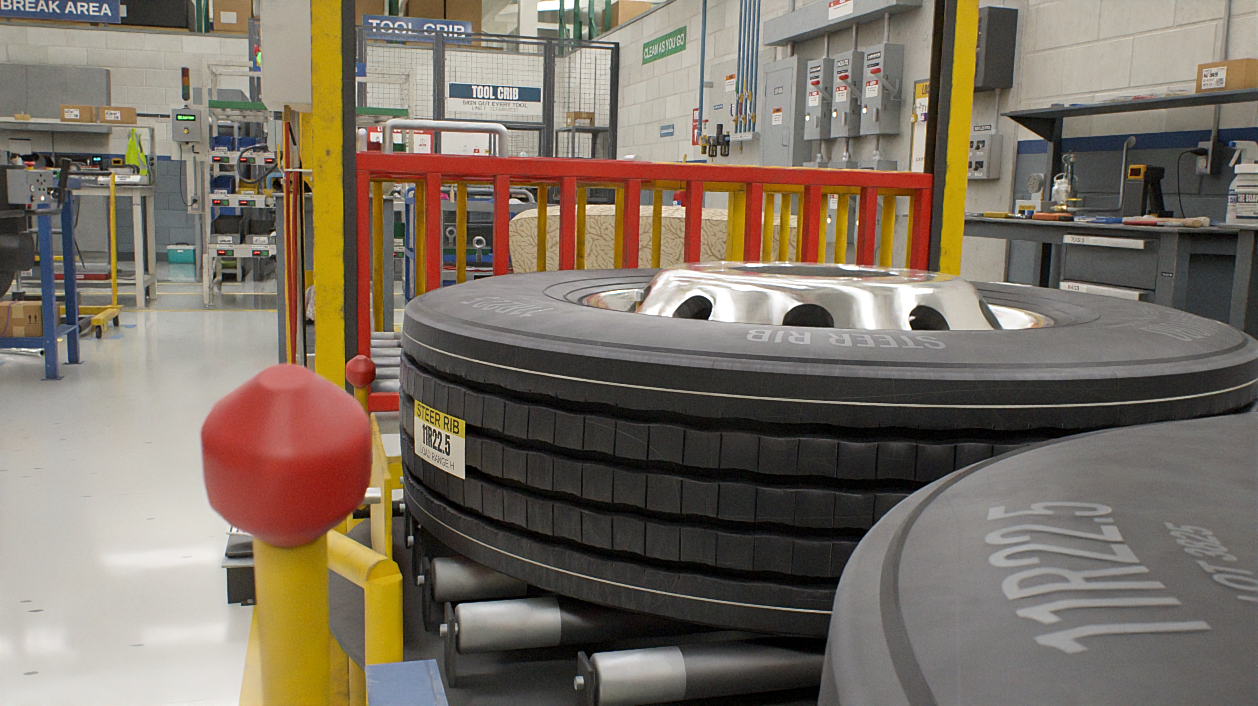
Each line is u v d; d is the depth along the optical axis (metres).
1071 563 0.332
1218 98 3.457
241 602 2.464
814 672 0.985
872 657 0.298
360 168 1.846
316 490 0.239
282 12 2.574
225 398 0.246
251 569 2.469
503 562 1.072
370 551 0.973
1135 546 0.345
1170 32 3.915
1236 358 1.056
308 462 0.236
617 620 1.077
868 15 5.819
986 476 0.495
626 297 1.563
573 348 0.993
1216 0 3.708
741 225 3.264
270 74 2.588
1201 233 3.055
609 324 1.036
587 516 0.992
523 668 1.091
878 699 0.272
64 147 12.242
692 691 0.955
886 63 5.660
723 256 4.158
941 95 2.116
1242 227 2.670
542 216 3.105
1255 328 2.725
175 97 12.481
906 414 0.906
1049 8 4.568
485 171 1.905
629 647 1.149
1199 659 0.254
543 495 1.039
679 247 4.217
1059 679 0.255
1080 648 0.266
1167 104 3.717
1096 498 0.413
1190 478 0.448
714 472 0.950
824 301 1.205
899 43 5.721
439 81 10.667
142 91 12.376
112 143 12.373
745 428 0.939
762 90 7.501
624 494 0.970
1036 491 0.431
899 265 5.759
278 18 2.574
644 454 0.957
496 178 1.913
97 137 12.320
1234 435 0.548
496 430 1.075
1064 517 0.387
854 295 1.209
